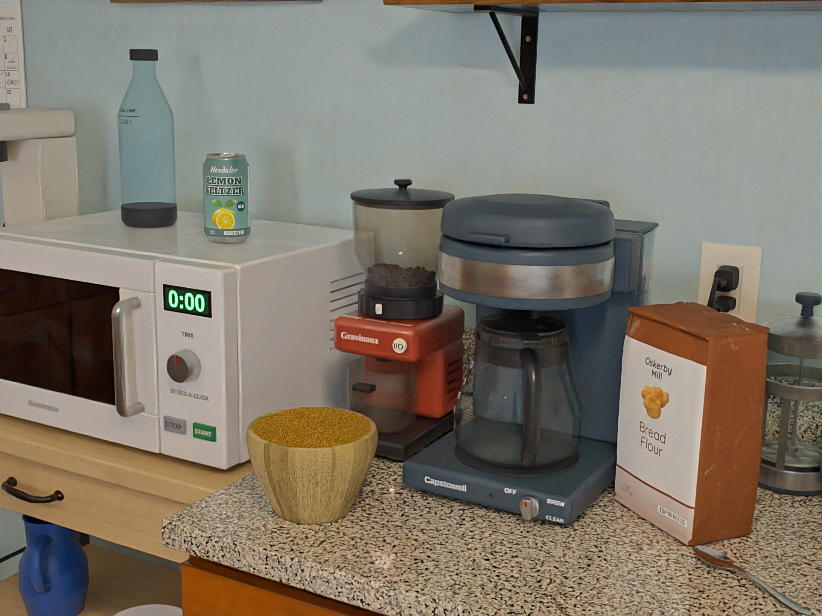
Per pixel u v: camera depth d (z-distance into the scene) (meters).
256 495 1.207
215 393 1.337
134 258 1.365
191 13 1.764
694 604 0.982
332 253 1.509
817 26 1.296
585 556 1.074
